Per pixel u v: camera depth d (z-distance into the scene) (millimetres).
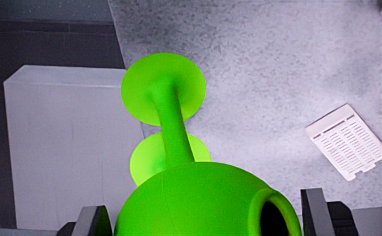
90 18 1290
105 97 1011
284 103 359
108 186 1074
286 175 377
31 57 1099
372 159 363
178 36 348
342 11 337
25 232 1504
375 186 376
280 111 361
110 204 1087
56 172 1070
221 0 339
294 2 337
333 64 348
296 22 341
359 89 353
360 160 364
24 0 1284
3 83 1122
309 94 356
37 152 1057
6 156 1178
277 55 349
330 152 363
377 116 359
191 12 342
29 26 1092
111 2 343
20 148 1056
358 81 351
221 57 351
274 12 339
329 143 361
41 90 1013
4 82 1012
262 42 346
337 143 360
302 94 356
